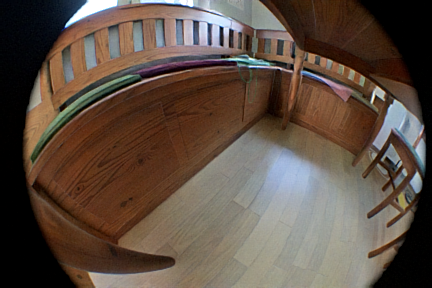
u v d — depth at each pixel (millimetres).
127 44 308
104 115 172
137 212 345
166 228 366
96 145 173
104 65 273
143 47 392
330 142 780
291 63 960
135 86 185
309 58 803
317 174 550
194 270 258
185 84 318
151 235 333
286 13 139
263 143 750
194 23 556
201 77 350
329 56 371
